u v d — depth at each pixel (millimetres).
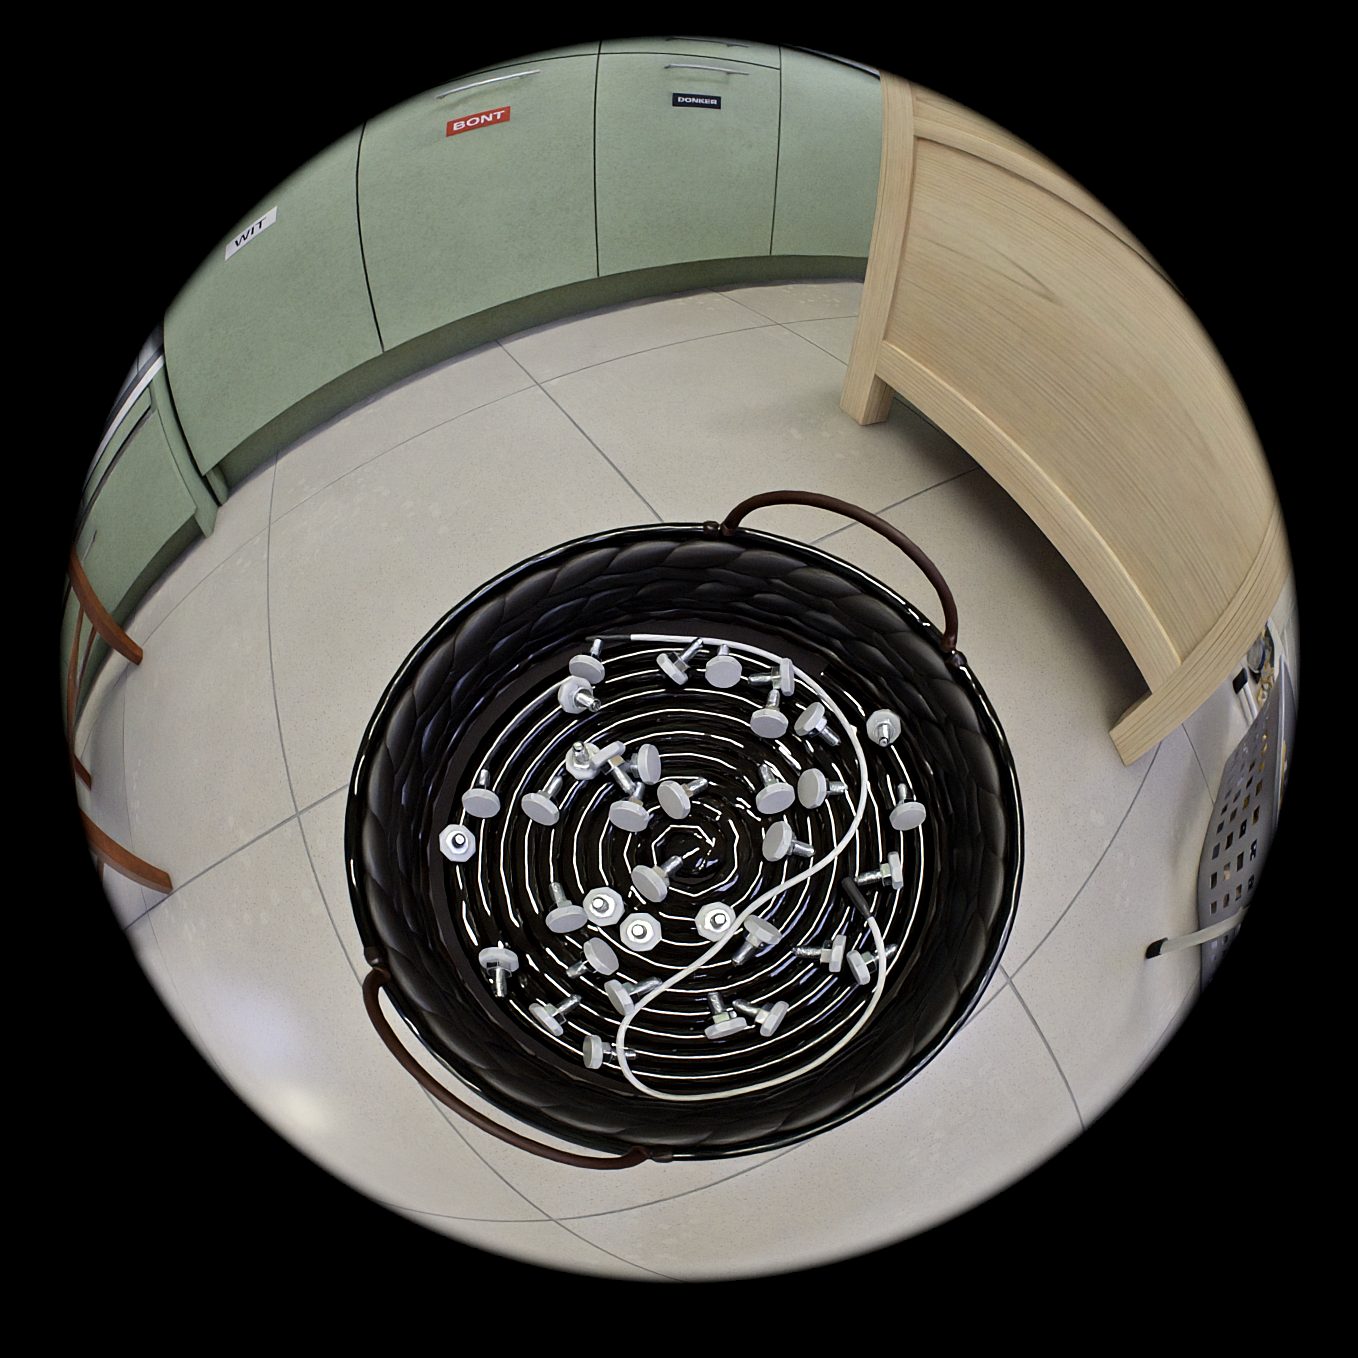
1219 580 224
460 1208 163
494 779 393
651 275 833
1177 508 257
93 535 252
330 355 559
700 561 401
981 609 497
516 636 406
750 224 751
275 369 498
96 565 302
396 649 461
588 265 701
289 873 341
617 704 429
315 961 303
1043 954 315
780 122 505
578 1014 305
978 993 224
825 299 918
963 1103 245
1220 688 449
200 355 337
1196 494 223
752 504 362
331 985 294
